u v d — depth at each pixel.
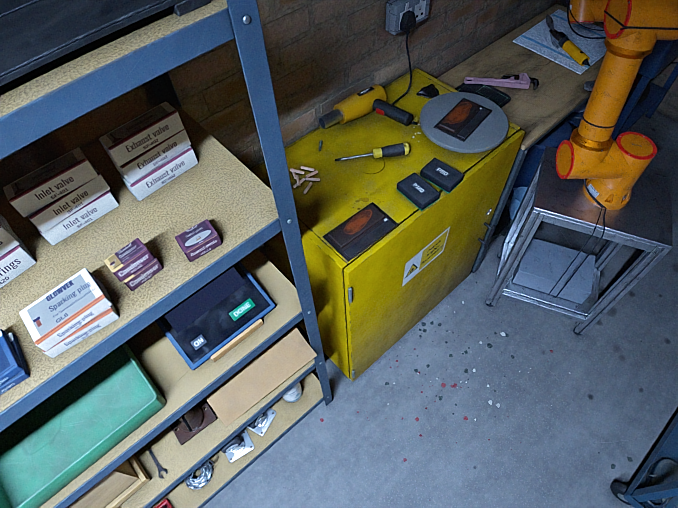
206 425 1.250
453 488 1.583
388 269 1.236
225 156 0.841
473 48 1.695
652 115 2.640
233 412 1.136
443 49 1.560
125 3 0.431
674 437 1.510
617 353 1.836
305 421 1.737
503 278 1.786
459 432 1.692
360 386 1.807
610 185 1.343
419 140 1.303
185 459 1.209
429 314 1.974
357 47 1.256
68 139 0.855
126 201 0.788
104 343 0.642
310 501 1.578
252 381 1.168
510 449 1.648
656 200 1.410
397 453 1.659
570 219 1.388
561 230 2.199
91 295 0.625
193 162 0.822
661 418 1.679
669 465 1.429
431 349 1.883
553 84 1.590
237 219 0.755
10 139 0.384
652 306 1.949
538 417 1.709
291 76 1.157
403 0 1.216
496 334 1.909
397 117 1.300
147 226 0.754
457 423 1.711
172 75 0.925
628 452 1.618
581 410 1.715
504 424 1.700
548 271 1.785
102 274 0.703
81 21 0.416
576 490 1.557
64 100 0.397
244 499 1.588
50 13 0.430
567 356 1.840
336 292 1.216
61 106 0.399
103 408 0.934
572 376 1.792
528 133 1.449
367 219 1.132
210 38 0.461
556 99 1.543
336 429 1.716
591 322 1.778
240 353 1.000
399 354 1.876
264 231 0.747
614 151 1.255
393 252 1.181
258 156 1.264
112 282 0.694
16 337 0.641
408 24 1.246
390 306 1.471
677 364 1.796
